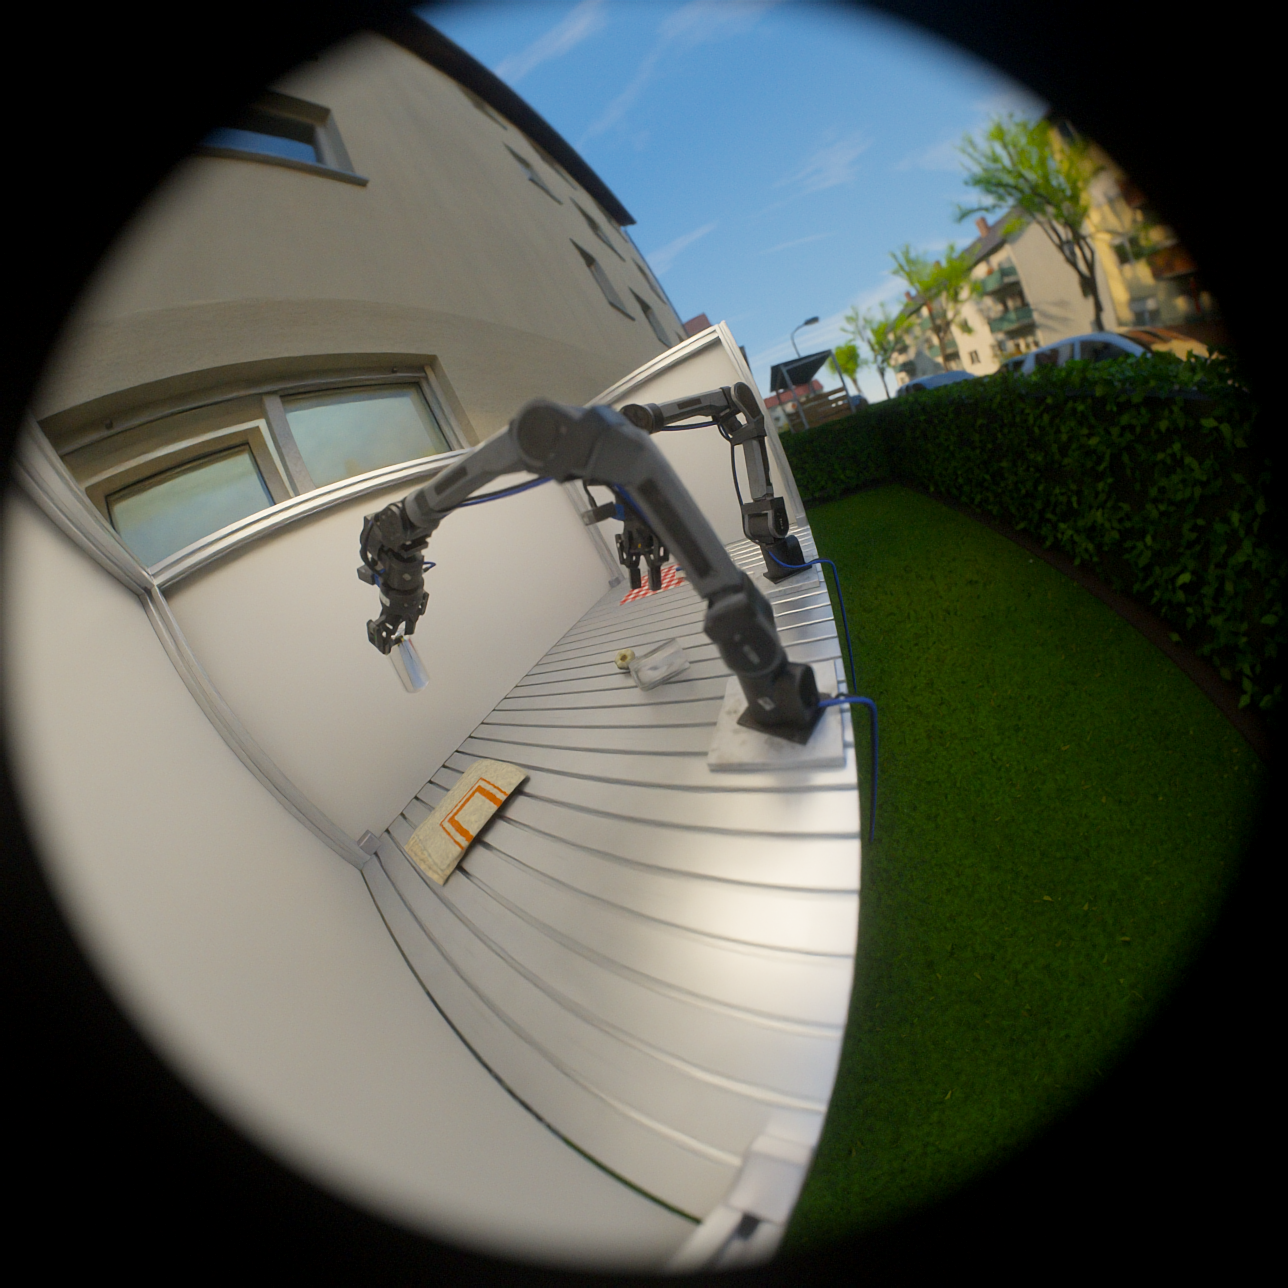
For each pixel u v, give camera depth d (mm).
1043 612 878
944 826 611
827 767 291
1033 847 391
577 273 2389
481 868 352
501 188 1438
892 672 1212
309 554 495
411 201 713
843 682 386
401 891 342
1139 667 393
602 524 1369
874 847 696
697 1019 136
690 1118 67
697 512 278
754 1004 134
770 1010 125
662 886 257
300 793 382
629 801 376
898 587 1674
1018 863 393
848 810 239
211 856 95
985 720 771
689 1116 69
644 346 3606
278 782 341
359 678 560
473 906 295
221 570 325
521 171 1825
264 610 401
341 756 484
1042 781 491
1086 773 393
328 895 229
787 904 194
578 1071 111
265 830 217
